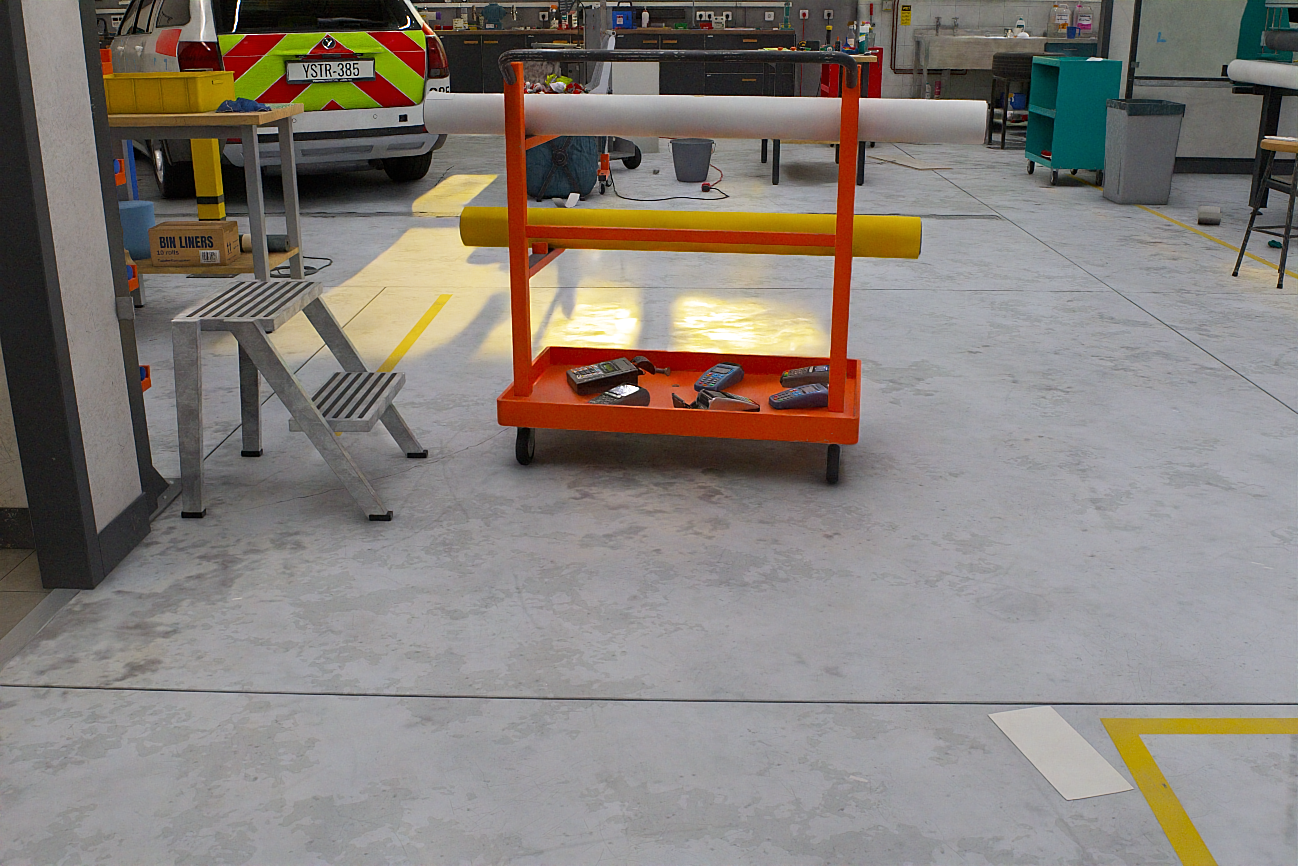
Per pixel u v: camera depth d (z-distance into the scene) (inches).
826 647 93.33
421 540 112.15
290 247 195.23
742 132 118.91
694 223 130.14
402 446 132.21
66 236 97.49
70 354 98.50
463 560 108.10
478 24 506.70
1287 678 88.32
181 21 335.51
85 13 101.69
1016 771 77.88
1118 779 76.82
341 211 294.28
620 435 139.56
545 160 304.68
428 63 300.97
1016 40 479.19
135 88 174.50
